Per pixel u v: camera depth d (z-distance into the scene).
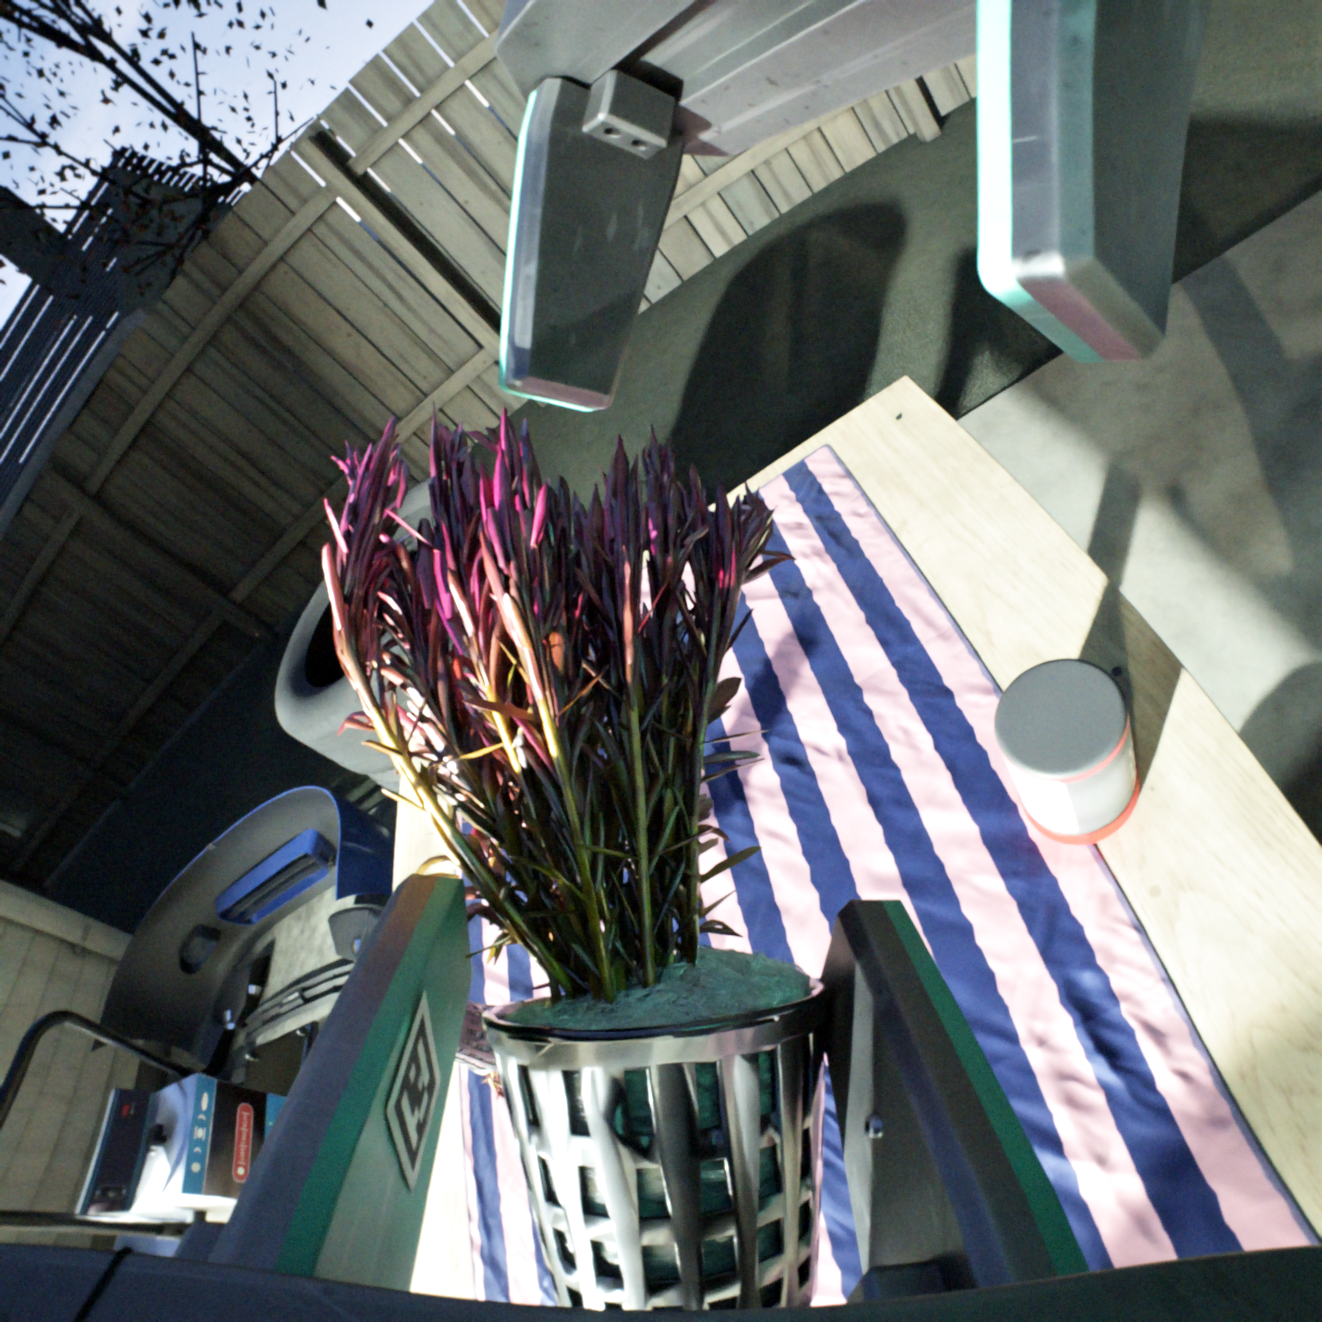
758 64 0.102
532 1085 0.082
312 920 2.348
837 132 3.082
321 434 3.672
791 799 0.549
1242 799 0.357
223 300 3.010
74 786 4.948
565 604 0.107
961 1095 0.062
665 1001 0.086
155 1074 2.407
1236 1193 0.260
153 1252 1.688
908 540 0.622
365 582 0.103
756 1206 0.076
